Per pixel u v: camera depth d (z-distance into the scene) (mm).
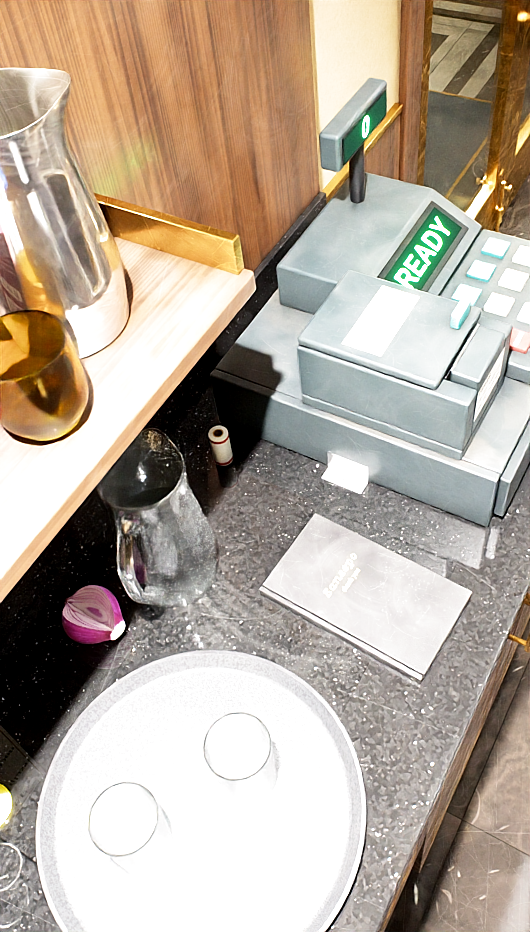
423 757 927
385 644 998
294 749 942
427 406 987
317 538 1096
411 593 1035
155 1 913
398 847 874
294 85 1235
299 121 1286
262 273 1328
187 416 1261
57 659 1042
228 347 1315
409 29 1569
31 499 665
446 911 1628
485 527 1095
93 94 881
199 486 1180
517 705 1855
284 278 1186
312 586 1054
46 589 1104
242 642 1031
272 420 1165
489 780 1766
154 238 826
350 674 992
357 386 1027
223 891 862
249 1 1064
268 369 1158
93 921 857
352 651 1010
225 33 1044
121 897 868
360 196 1232
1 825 928
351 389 1037
